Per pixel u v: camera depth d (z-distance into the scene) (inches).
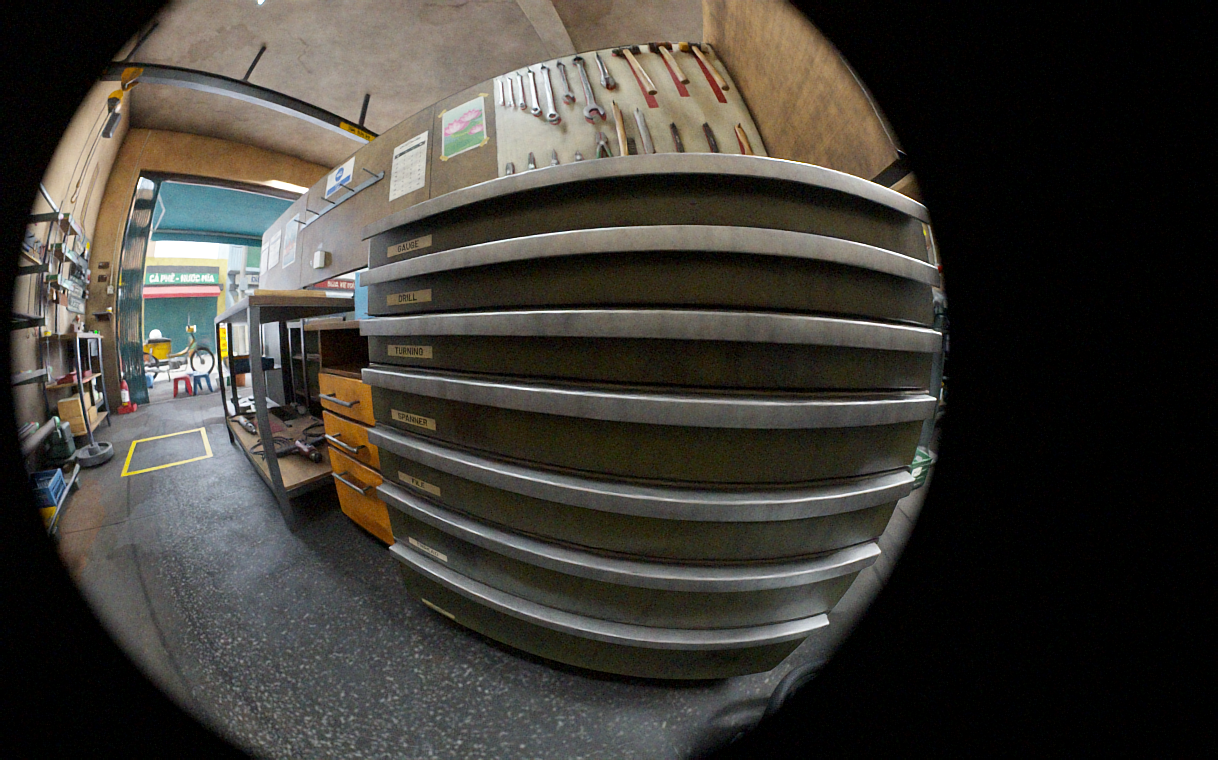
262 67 47.13
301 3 25.87
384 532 27.74
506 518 12.92
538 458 11.80
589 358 10.39
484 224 12.26
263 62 44.86
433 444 14.73
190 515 23.69
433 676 12.31
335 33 45.09
